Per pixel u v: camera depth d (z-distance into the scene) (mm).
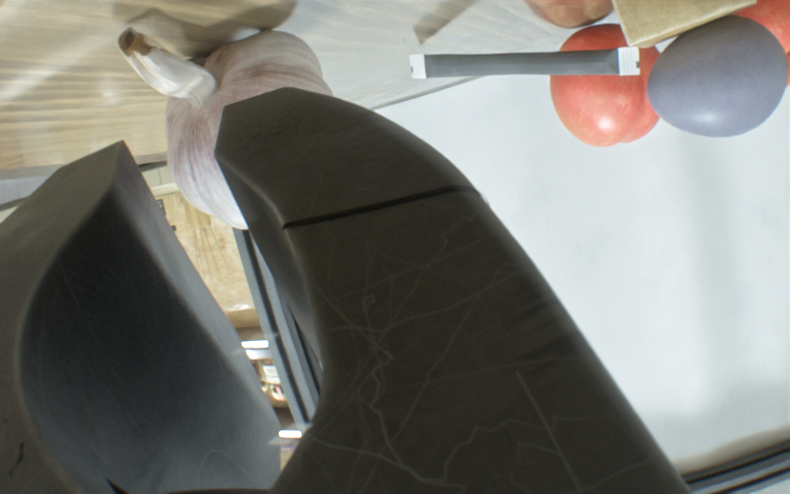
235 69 146
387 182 53
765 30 219
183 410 69
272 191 57
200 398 76
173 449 60
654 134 506
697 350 471
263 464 88
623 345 510
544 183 550
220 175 138
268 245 70
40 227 62
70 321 52
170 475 55
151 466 51
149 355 66
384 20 191
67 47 122
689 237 485
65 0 96
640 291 508
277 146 68
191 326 81
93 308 58
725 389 456
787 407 418
